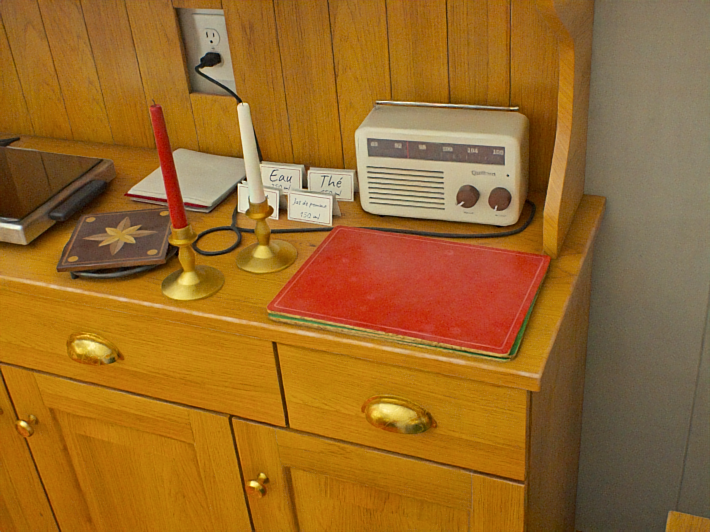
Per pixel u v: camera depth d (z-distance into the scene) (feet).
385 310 3.763
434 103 4.330
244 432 4.314
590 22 4.029
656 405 5.160
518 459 3.720
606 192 4.591
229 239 4.470
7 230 4.487
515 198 4.210
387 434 3.942
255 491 4.350
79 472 5.112
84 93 5.447
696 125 4.234
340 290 3.917
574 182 4.235
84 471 5.066
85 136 5.629
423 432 3.850
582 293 4.549
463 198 4.232
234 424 4.312
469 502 3.969
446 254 4.092
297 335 3.784
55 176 4.902
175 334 4.135
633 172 4.478
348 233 4.324
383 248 4.182
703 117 4.202
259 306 3.954
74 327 4.396
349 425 4.005
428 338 3.579
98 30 5.159
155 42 5.050
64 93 5.509
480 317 3.667
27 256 4.495
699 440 5.172
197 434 4.464
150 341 4.230
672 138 4.312
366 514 4.291
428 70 4.501
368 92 4.697
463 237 4.289
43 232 4.693
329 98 4.806
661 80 4.188
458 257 4.063
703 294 4.679
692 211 4.465
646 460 5.397
